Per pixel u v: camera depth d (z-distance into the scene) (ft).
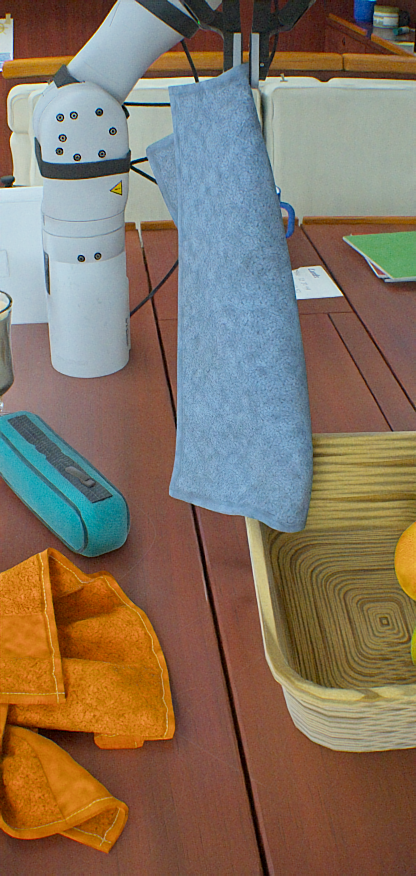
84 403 3.334
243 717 2.129
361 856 1.793
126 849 1.814
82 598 2.448
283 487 2.290
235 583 2.532
